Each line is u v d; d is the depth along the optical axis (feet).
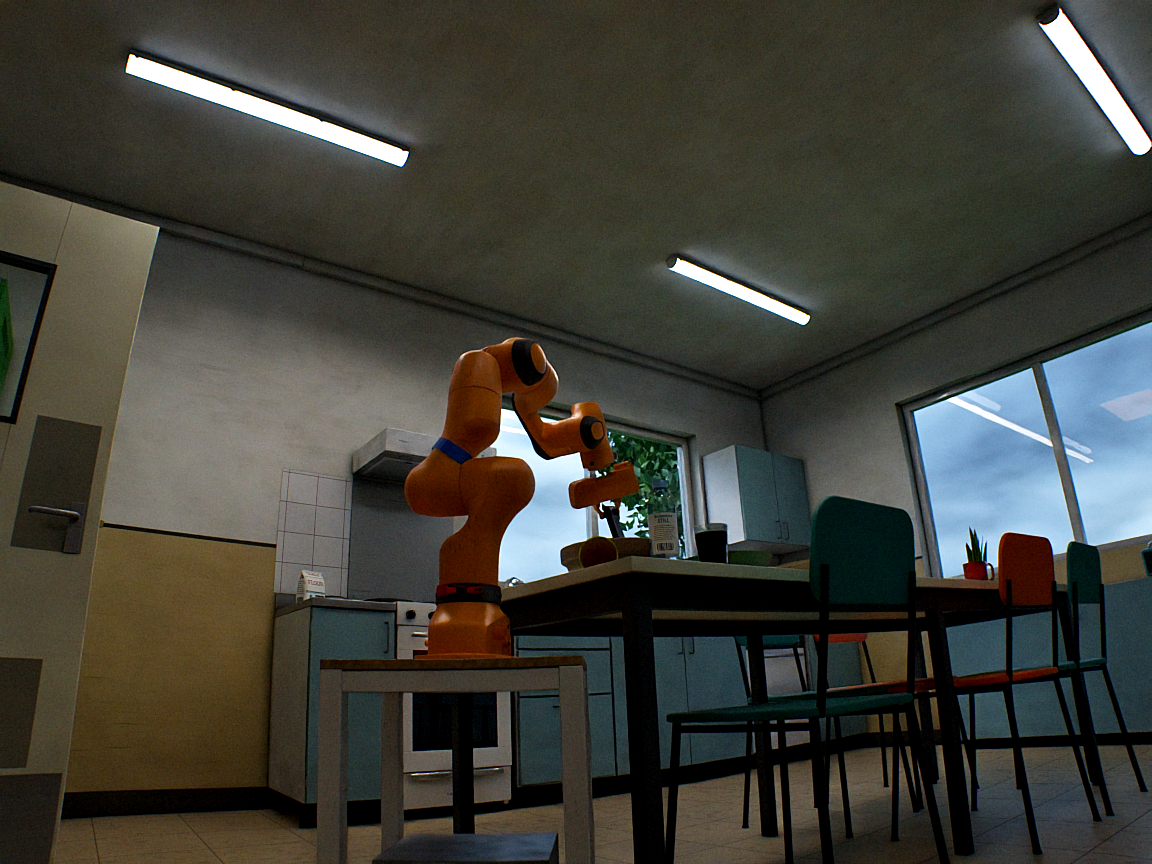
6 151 9.532
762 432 19.378
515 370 5.130
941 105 9.719
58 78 8.430
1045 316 13.644
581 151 10.652
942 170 11.094
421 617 10.113
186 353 11.118
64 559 6.542
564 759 3.465
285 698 9.573
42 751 5.917
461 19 8.273
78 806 8.310
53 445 6.779
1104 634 7.586
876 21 8.367
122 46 8.096
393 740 4.558
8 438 6.521
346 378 12.735
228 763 9.589
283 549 11.121
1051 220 12.334
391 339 13.536
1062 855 5.169
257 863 6.425
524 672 3.631
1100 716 10.590
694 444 17.717
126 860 6.285
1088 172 11.020
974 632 12.702
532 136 10.302
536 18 8.326
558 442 6.319
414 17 8.191
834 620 8.961
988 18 8.235
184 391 10.924
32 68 8.238
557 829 8.397
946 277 14.258
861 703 4.392
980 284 14.528
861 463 16.752
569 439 6.272
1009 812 6.886
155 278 11.140
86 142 9.552
